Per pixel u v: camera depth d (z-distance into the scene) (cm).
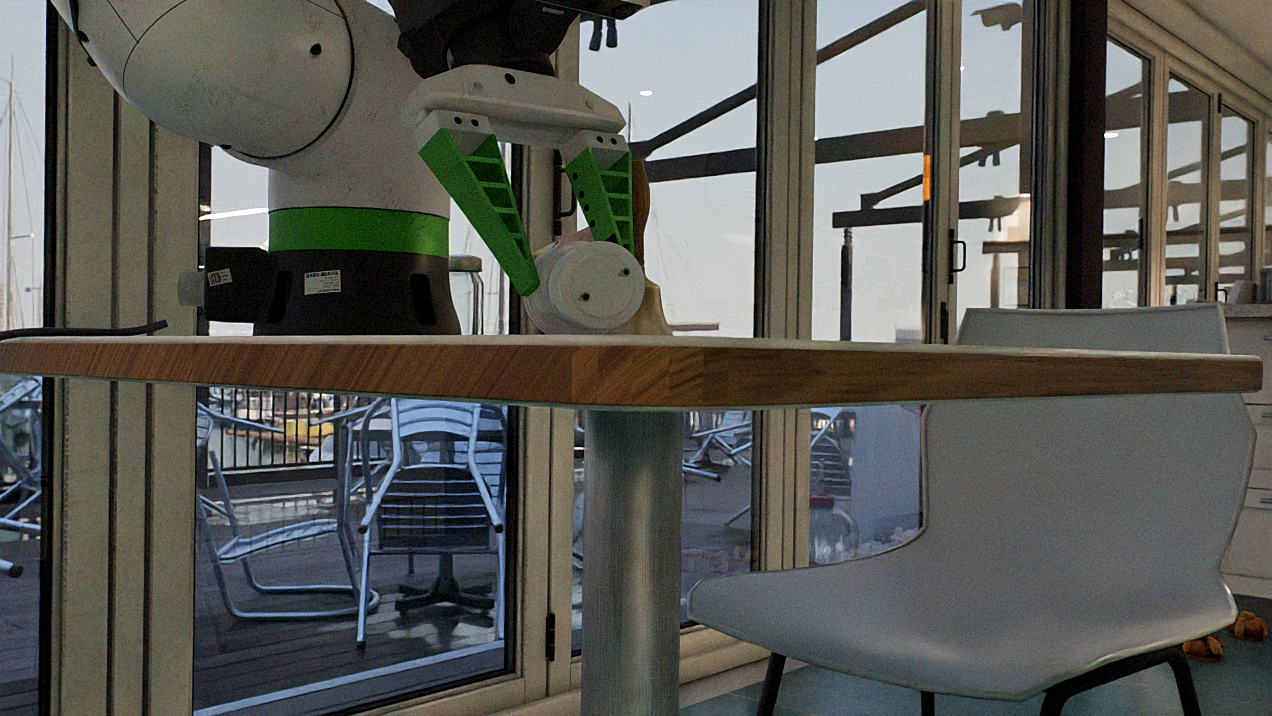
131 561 171.5
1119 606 132.0
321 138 78.3
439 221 88.3
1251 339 322.3
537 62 68.1
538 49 68.2
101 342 74.4
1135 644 108.3
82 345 76.3
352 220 83.7
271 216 87.0
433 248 87.5
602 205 69.4
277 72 70.8
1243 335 323.6
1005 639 118.7
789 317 298.8
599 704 87.6
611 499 87.0
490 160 64.1
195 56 67.0
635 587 86.8
